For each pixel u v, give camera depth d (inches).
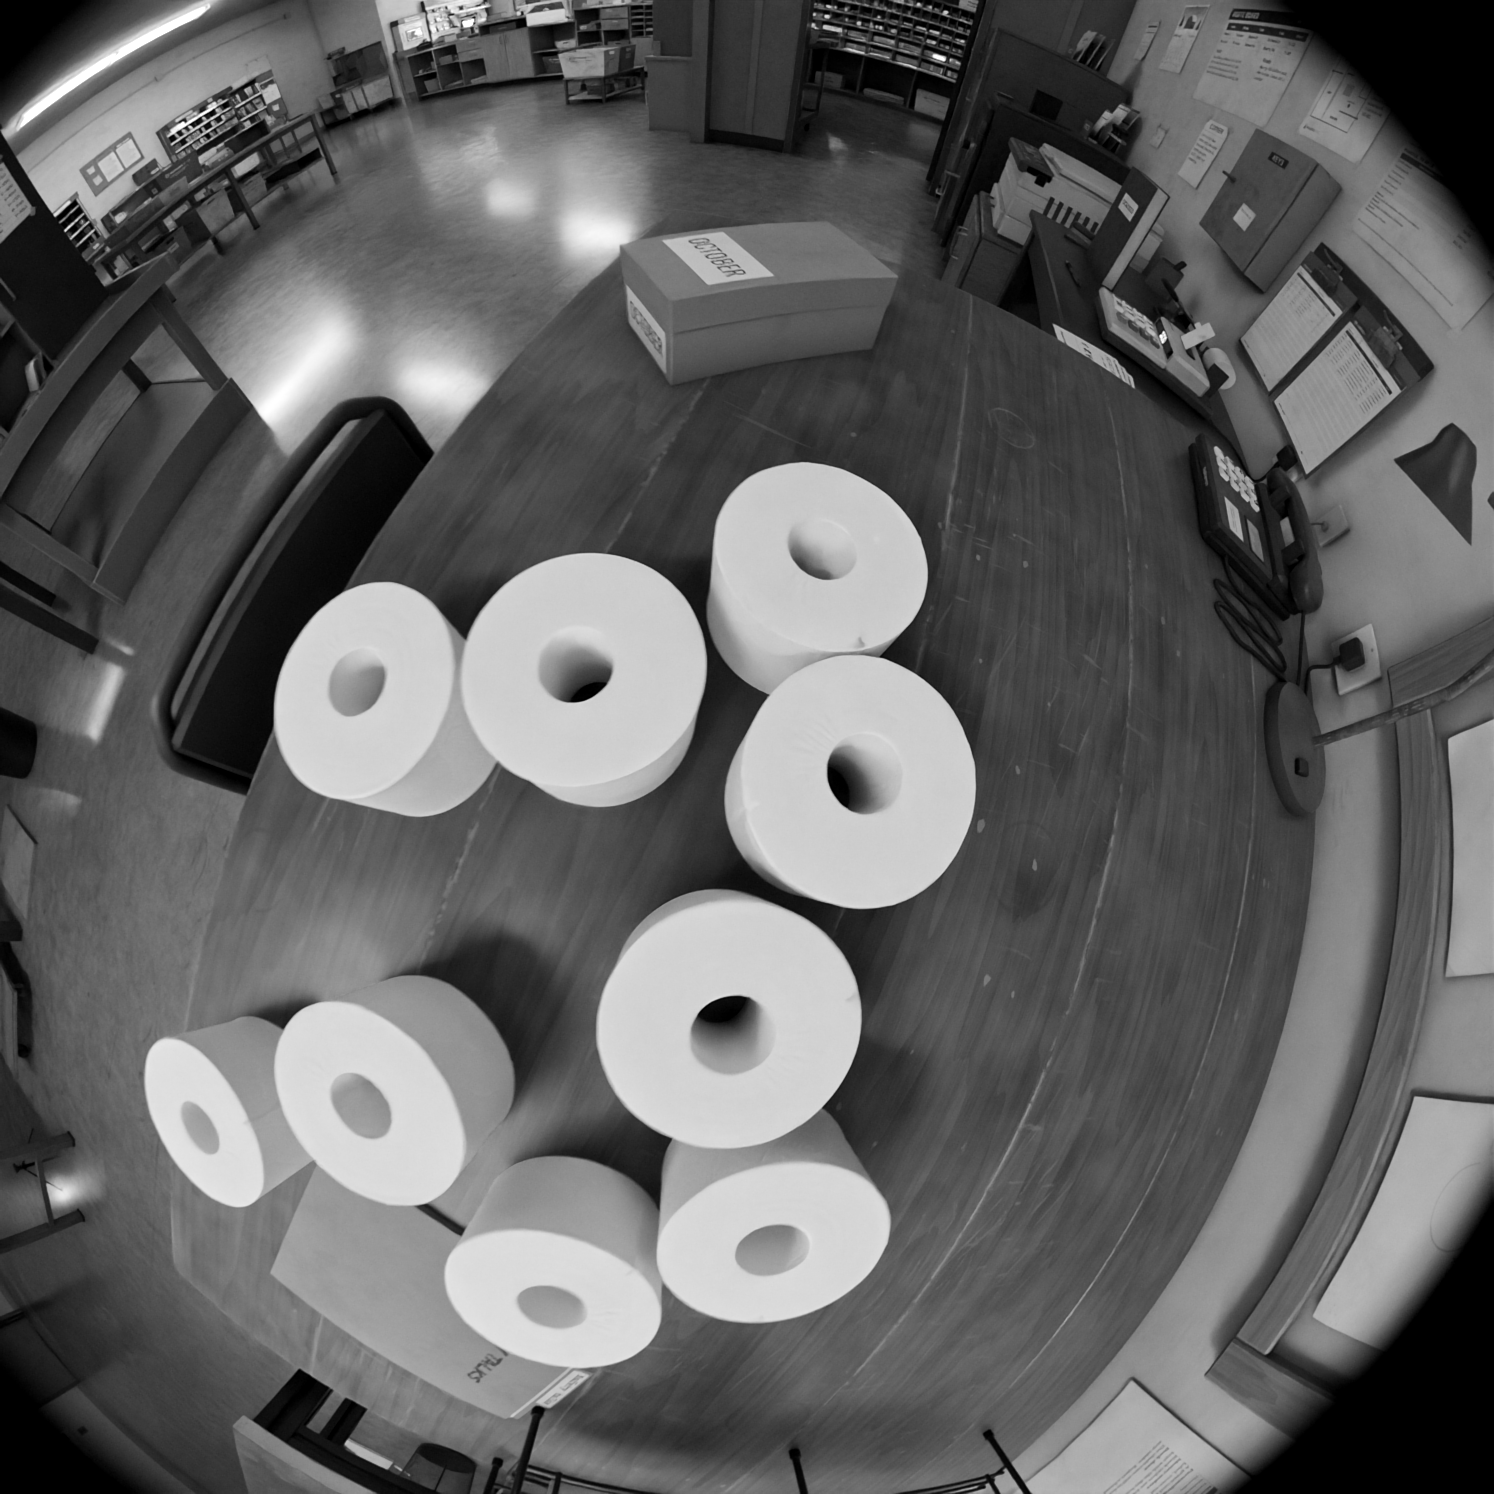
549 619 10.93
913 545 11.61
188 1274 7.60
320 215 82.77
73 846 40.66
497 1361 8.40
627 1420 7.79
